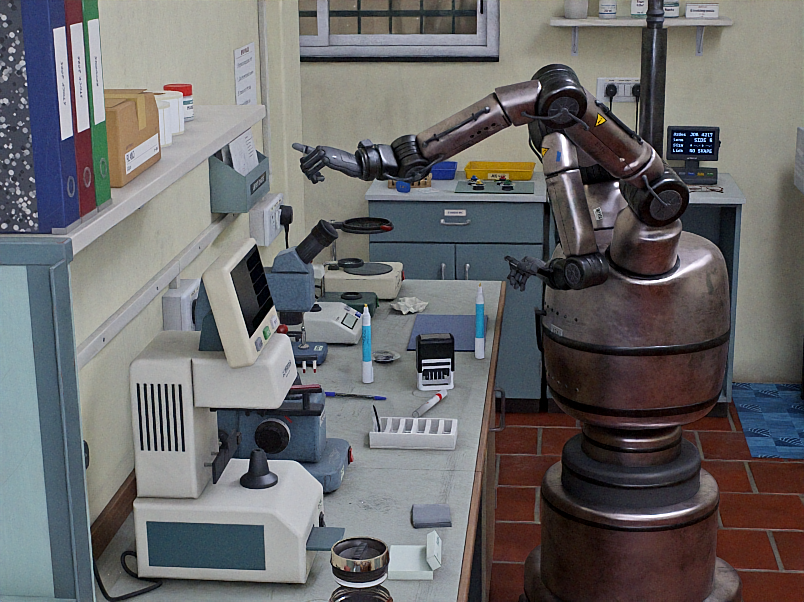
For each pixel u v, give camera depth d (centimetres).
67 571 106.4
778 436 479.4
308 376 294.8
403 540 217.7
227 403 198.0
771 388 527.1
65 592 106.9
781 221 517.2
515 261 296.1
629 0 501.5
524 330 491.0
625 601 304.3
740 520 414.8
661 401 293.9
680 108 509.9
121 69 224.3
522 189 486.0
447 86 516.2
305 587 202.9
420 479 240.9
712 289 292.2
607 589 304.7
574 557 307.4
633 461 304.9
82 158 148.5
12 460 104.7
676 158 499.7
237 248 201.6
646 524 299.2
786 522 413.1
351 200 531.3
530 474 450.3
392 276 349.5
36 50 139.0
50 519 105.4
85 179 149.6
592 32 505.8
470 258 486.0
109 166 166.8
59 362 99.0
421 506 228.0
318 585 203.5
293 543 200.1
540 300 487.5
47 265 100.0
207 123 218.1
